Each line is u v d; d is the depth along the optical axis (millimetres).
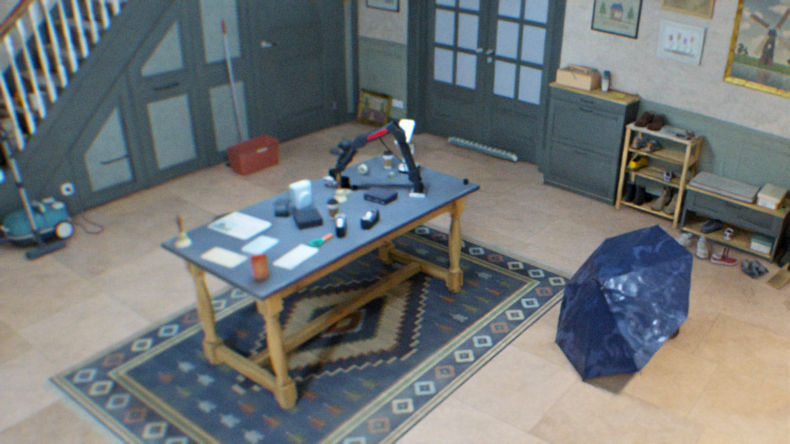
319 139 6645
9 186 4121
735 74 5317
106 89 4558
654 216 6010
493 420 3459
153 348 3485
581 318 3884
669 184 5674
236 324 3802
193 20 5034
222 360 3400
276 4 5749
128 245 4389
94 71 4421
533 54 6200
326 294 4219
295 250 3144
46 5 3960
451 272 4364
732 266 5370
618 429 3538
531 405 3605
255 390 3348
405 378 3631
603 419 3590
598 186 6036
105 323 3605
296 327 3871
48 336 3413
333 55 6641
